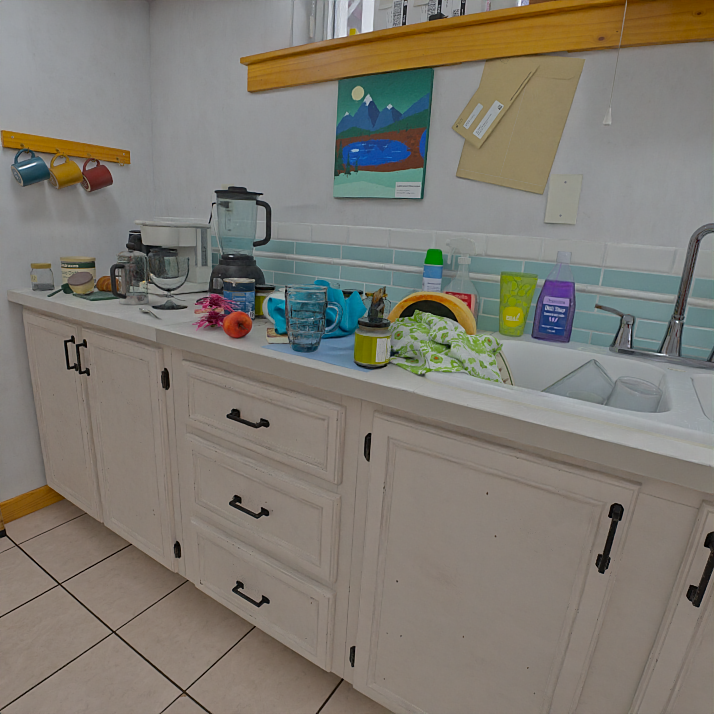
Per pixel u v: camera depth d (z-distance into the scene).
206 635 1.319
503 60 1.165
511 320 1.186
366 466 0.935
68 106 1.643
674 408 0.729
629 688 0.735
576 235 1.173
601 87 1.074
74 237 1.763
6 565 1.511
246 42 1.593
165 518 1.354
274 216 1.683
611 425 0.691
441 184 1.333
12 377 1.665
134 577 1.517
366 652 1.019
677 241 1.059
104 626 1.316
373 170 1.415
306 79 1.474
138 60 1.827
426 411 0.787
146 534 1.453
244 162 1.707
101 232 1.851
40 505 1.824
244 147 1.693
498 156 1.229
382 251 1.468
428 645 0.930
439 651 0.918
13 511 1.735
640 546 0.685
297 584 1.095
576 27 1.057
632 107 1.050
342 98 1.420
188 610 1.403
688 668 0.664
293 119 1.555
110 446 1.460
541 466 0.724
